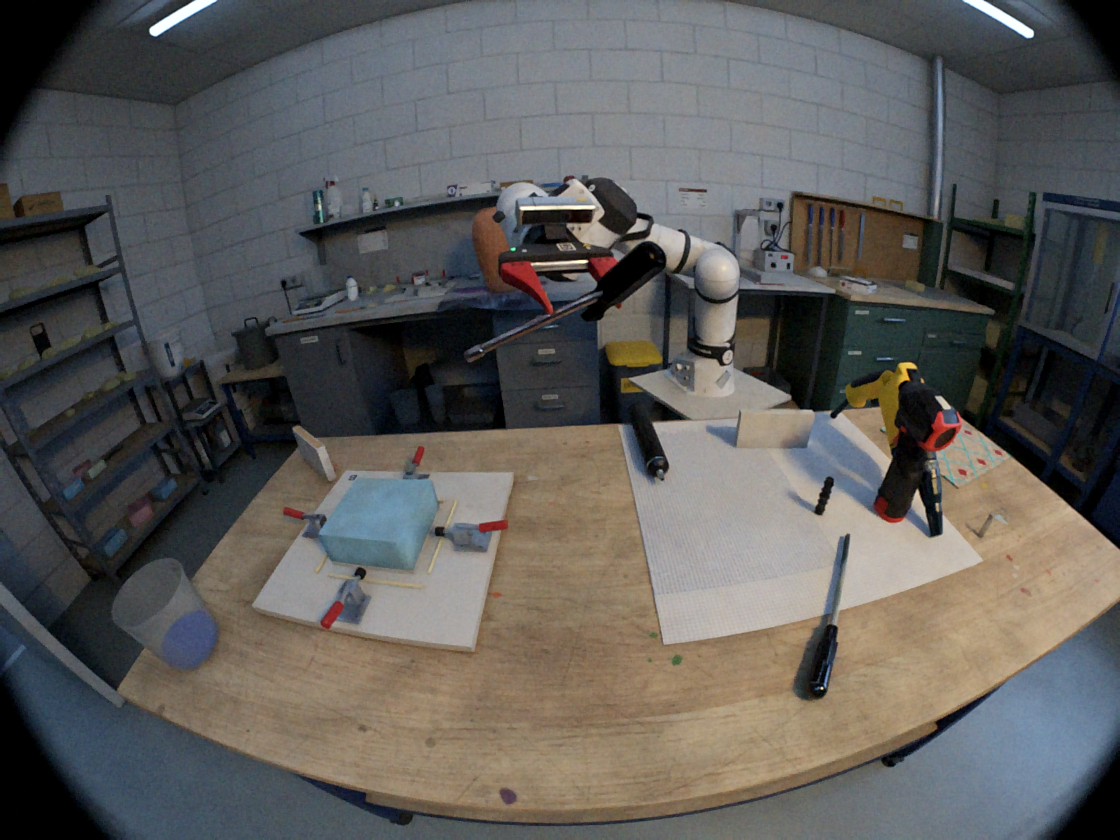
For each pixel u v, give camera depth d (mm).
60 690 623
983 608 316
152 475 1722
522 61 1740
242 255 2114
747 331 2528
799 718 277
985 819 434
